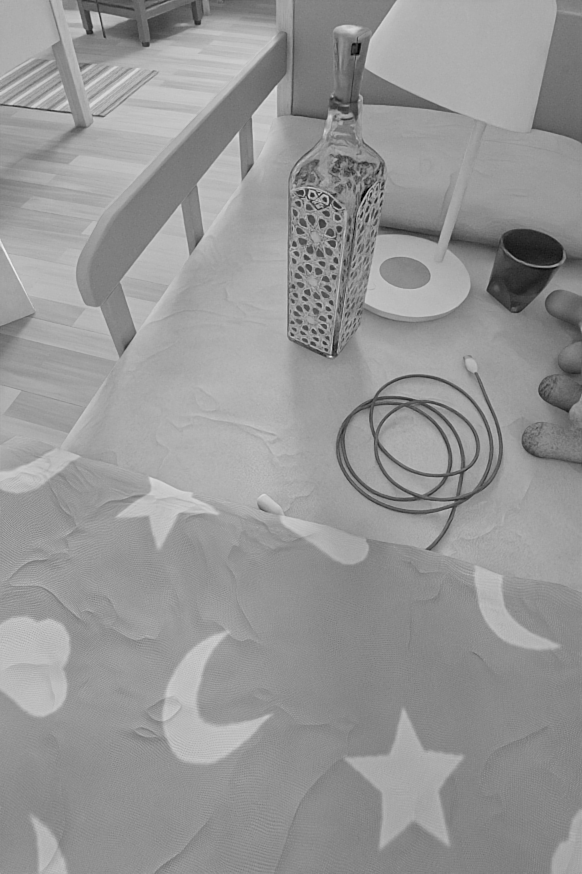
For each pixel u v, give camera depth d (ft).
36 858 0.985
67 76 5.082
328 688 1.208
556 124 2.979
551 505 1.678
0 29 4.097
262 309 2.209
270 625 1.281
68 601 1.273
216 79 6.361
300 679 1.202
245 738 1.116
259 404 1.906
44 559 1.346
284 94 3.307
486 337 2.141
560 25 2.582
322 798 1.052
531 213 2.307
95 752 1.096
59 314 3.723
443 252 2.307
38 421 3.151
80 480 1.498
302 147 3.069
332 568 1.374
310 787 1.062
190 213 2.395
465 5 1.311
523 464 1.772
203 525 1.446
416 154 2.519
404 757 1.124
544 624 1.301
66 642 1.221
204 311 2.185
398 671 1.224
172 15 7.997
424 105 3.122
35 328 3.634
